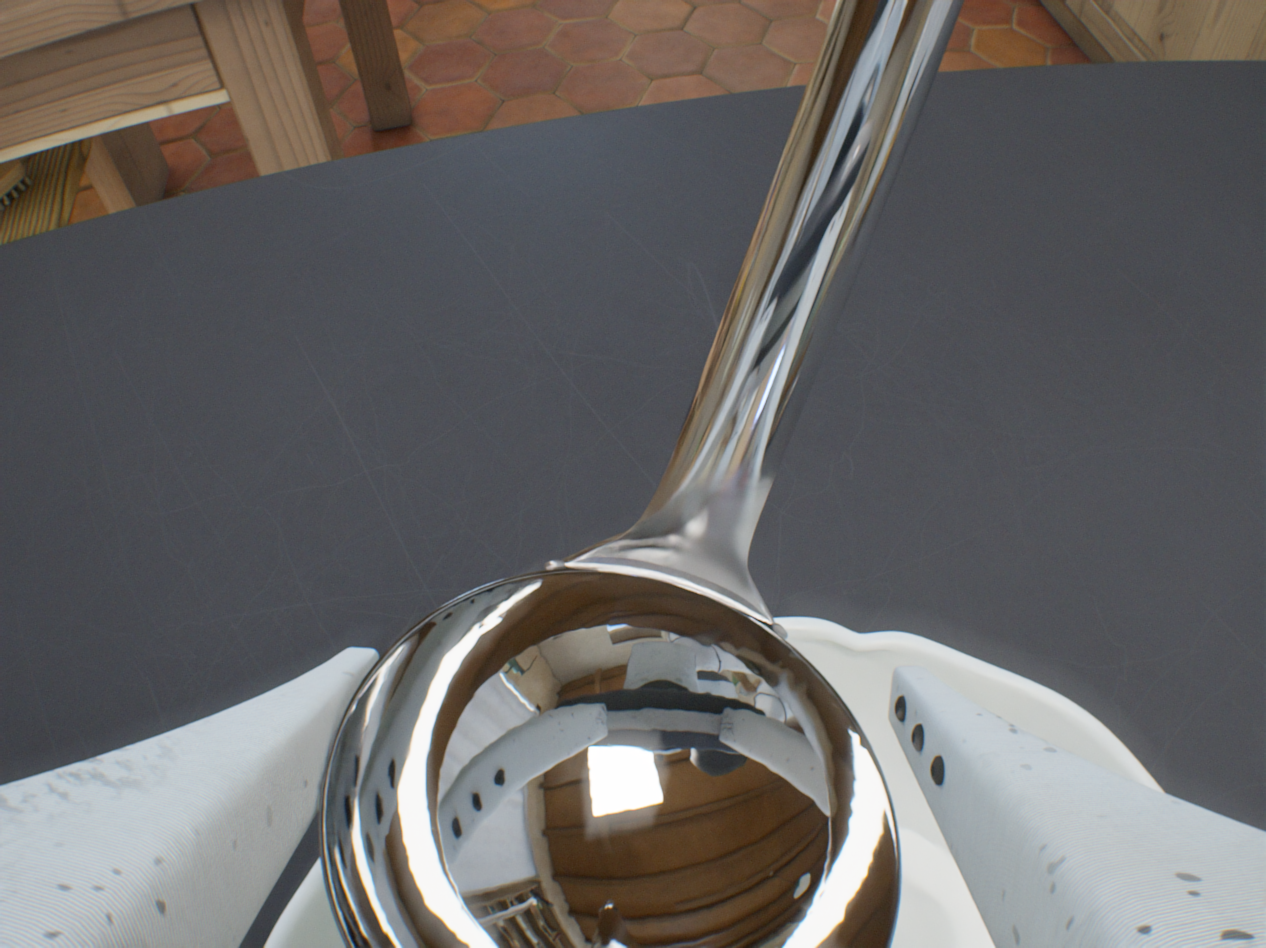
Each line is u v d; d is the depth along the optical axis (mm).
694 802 110
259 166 826
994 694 223
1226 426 318
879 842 97
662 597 110
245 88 755
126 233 386
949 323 345
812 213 83
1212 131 411
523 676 109
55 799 58
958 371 333
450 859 98
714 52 1770
